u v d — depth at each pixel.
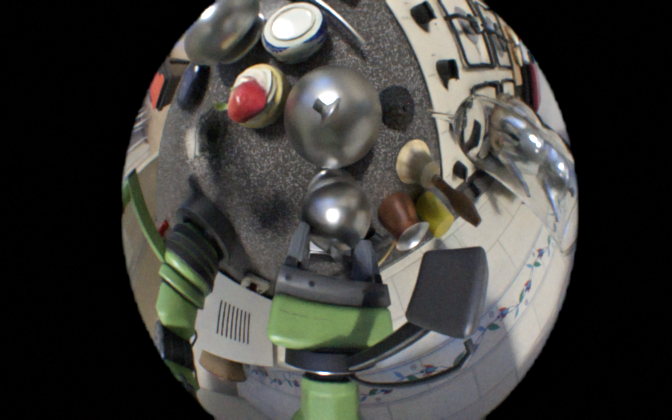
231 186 0.175
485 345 0.087
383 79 0.140
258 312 0.339
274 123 0.147
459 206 0.131
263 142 0.157
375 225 0.305
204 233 0.150
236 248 0.255
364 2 0.052
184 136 0.083
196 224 0.140
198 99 0.068
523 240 0.127
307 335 0.060
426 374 0.127
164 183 0.087
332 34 0.089
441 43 0.086
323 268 0.363
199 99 0.069
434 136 0.205
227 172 0.160
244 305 0.304
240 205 0.200
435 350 0.156
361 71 0.130
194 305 0.086
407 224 0.218
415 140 0.202
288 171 0.193
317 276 0.094
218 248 0.185
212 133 0.114
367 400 0.130
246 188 0.187
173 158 0.084
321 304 0.080
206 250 0.142
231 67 0.071
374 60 0.121
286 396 0.163
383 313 0.088
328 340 0.062
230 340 0.178
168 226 0.134
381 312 0.088
